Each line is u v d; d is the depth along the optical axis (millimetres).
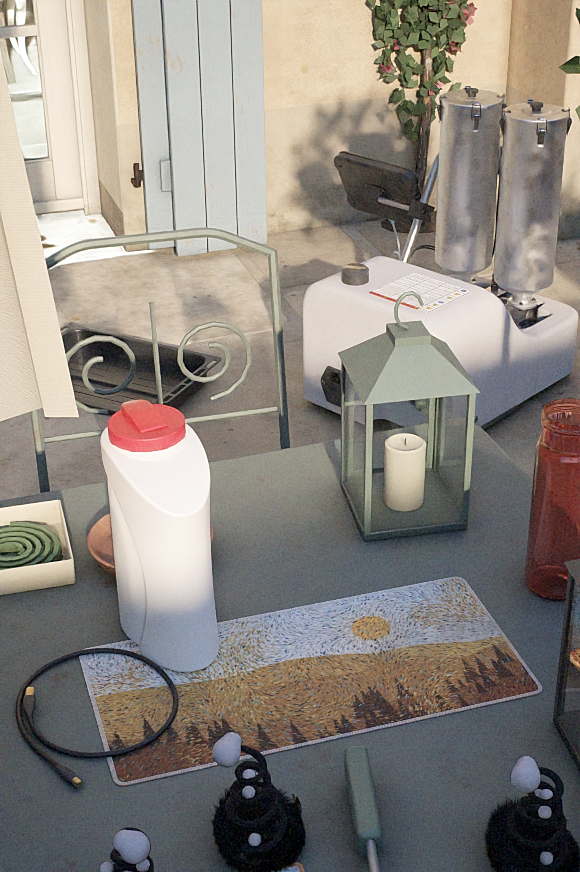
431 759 1309
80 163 4666
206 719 1361
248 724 1354
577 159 4395
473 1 4454
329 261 4367
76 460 3282
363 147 4568
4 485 3184
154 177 4295
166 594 1388
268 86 4359
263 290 4168
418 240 4521
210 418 2200
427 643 1463
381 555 1612
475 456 1812
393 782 1283
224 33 4071
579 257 4384
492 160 3427
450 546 1627
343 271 3278
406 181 3718
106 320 3988
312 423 3428
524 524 1667
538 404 3512
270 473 1779
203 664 1424
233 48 4102
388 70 4406
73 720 1363
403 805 1256
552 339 3466
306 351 3414
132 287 4200
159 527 1347
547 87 4373
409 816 1244
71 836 1227
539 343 3424
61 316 4025
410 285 3273
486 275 4261
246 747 1155
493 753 1315
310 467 1791
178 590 1385
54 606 1531
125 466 1353
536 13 4360
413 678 1413
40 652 1459
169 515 1334
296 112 4431
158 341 3859
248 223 4386
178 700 1382
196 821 1242
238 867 1185
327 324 3324
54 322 1066
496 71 4599
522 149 3264
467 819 1240
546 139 3244
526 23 4432
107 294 4155
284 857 1183
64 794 1274
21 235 1030
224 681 1412
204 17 4029
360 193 3912
